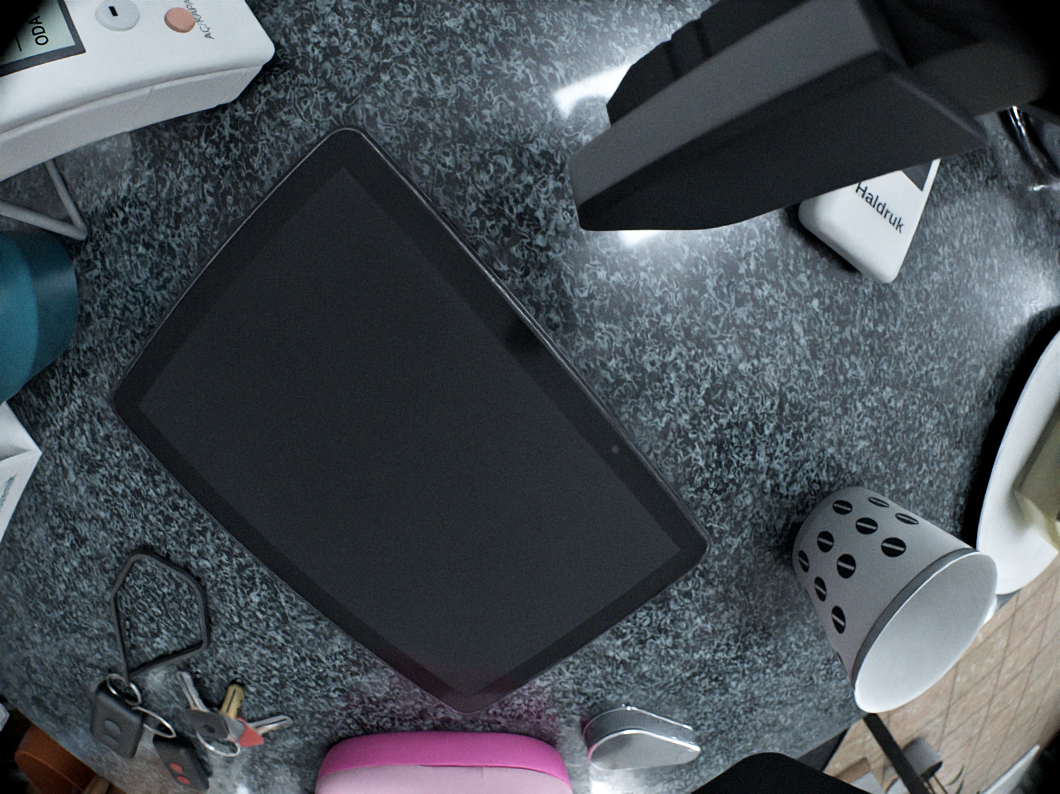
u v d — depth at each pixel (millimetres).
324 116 155
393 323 167
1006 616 1458
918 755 1555
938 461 227
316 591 196
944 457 227
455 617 206
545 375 178
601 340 190
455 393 177
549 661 218
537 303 184
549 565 202
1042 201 186
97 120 92
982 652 1507
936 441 223
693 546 206
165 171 153
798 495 221
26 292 125
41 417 174
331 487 183
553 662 219
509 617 208
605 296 185
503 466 187
